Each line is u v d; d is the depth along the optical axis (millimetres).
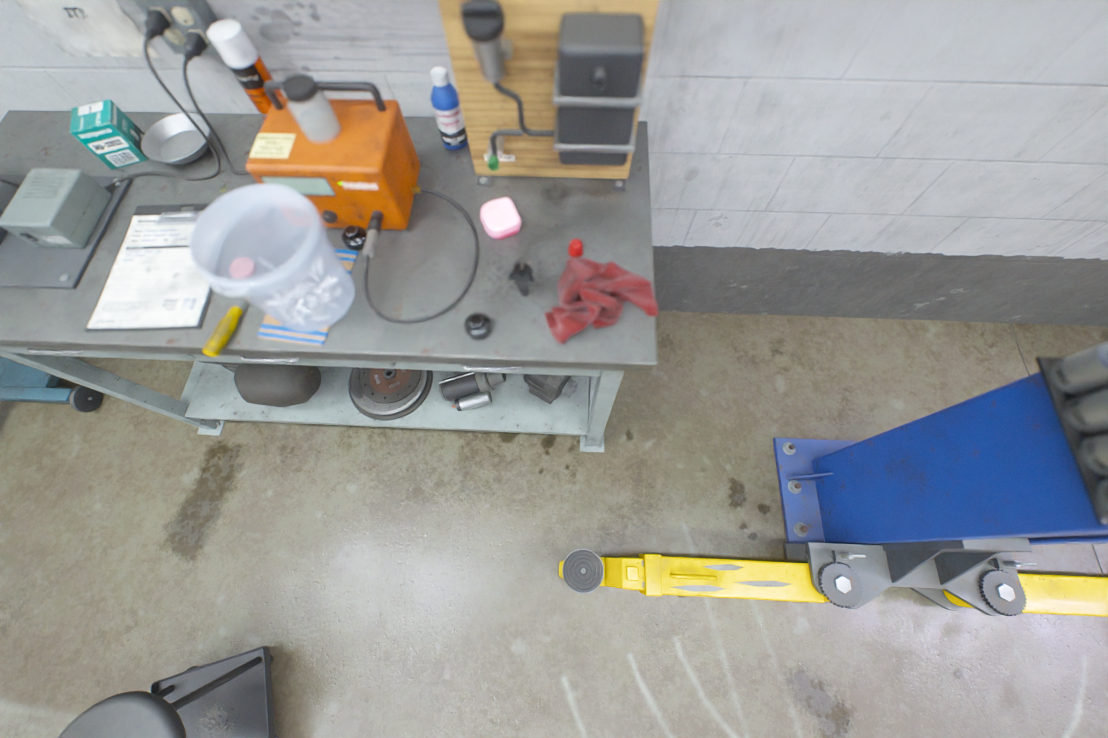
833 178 1219
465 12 639
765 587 1344
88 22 930
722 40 911
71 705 1405
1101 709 1364
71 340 874
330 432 1728
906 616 1466
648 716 1375
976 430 984
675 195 1303
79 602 1516
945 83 968
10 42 978
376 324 878
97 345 880
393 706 1394
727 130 1100
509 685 1411
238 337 872
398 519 1604
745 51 928
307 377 1437
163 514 1621
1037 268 1528
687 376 1794
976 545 1082
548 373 1063
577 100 732
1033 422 864
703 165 1200
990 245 1434
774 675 1411
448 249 943
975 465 983
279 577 1537
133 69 1024
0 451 1718
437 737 1363
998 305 1747
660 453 1680
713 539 1564
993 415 946
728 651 1437
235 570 1547
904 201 1282
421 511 1613
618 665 1427
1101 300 1683
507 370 937
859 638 1445
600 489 1633
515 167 987
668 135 1121
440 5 700
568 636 1459
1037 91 974
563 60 678
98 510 1630
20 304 907
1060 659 1414
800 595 1334
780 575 1355
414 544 1571
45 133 1092
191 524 1607
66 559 1568
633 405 1752
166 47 974
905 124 1062
